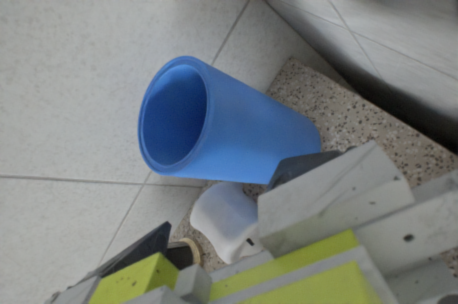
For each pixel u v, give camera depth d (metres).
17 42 0.192
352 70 0.347
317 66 0.404
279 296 0.058
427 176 0.243
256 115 0.216
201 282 0.086
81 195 0.306
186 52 0.271
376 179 0.072
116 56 0.236
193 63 0.202
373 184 0.071
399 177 0.068
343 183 0.078
